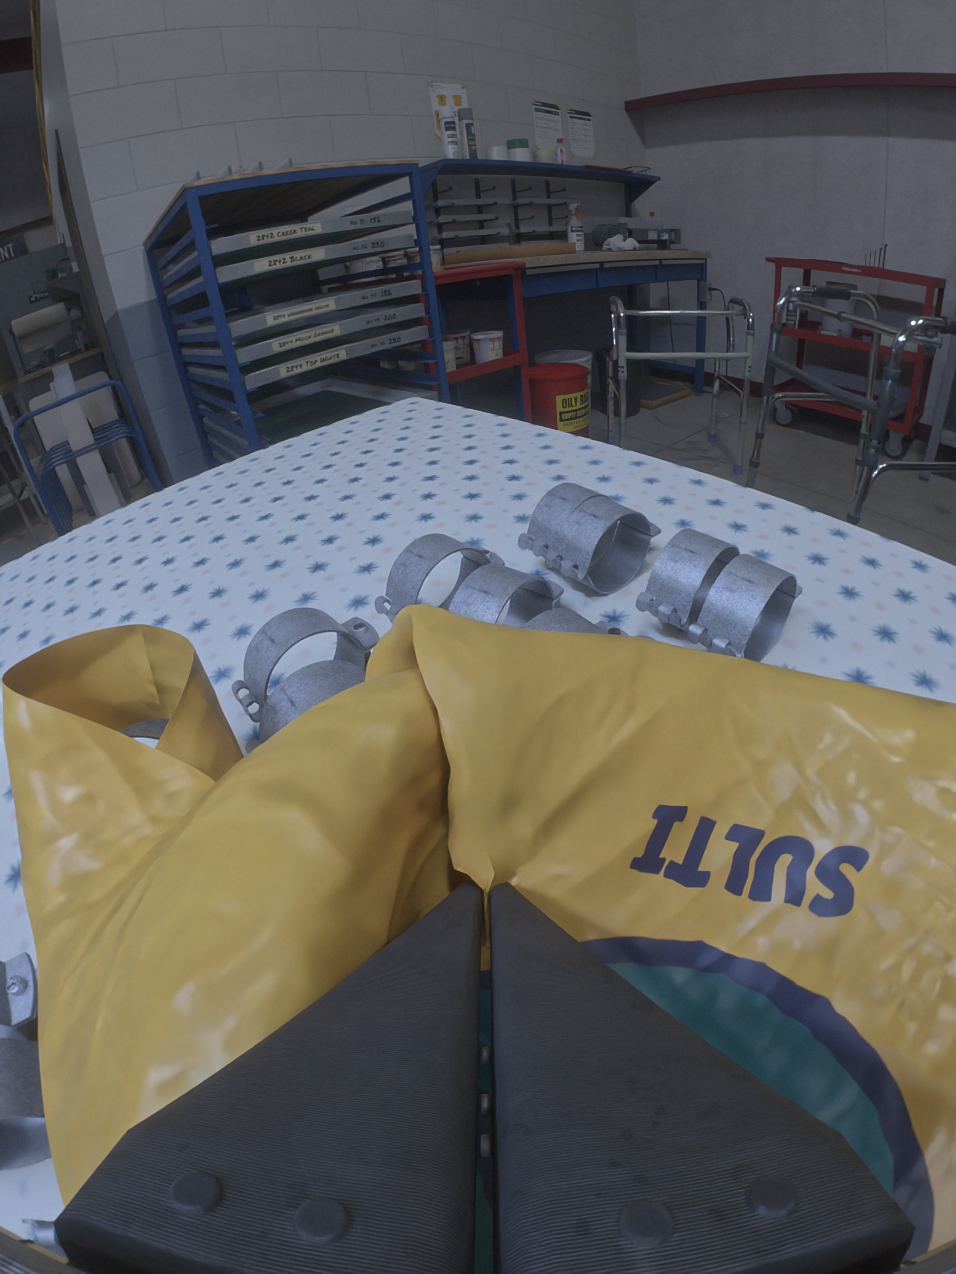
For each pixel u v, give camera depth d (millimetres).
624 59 2327
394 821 102
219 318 1096
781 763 129
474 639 129
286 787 92
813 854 115
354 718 110
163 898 77
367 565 349
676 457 2326
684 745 131
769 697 138
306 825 87
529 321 2768
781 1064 87
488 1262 50
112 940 77
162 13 1061
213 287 1054
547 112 2224
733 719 135
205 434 1927
